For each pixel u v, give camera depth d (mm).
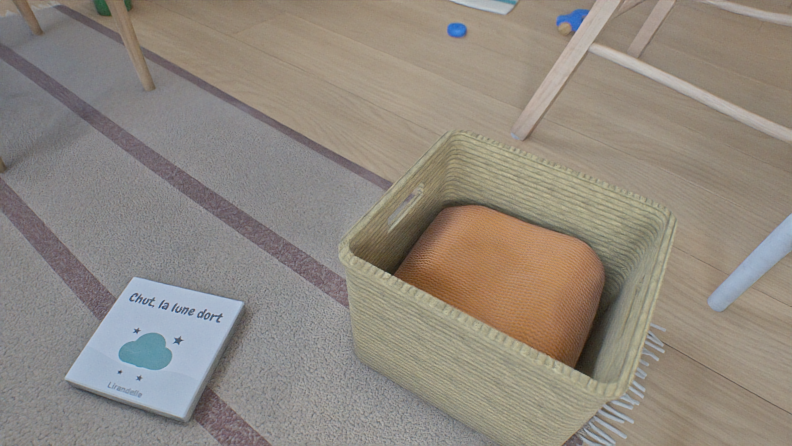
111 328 595
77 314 625
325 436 537
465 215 613
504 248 579
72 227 729
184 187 804
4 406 534
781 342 654
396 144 925
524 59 1189
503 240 587
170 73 1053
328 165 862
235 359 596
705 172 917
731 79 1200
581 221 589
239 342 612
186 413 530
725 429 564
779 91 1173
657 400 589
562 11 1416
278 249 721
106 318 604
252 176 831
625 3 833
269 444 527
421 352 498
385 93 1049
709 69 1229
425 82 1089
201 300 632
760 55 1317
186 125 923
